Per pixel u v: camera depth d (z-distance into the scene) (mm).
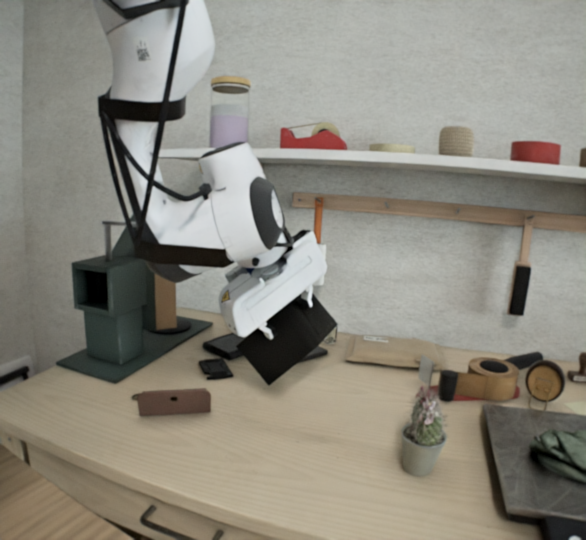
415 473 537
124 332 832
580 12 802
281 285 675
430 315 1047
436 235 1009
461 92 928
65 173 1373
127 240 909
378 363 924
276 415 697
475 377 746
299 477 538
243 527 469
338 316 1131
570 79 836
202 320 1141
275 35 1052
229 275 698
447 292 1023
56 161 1380
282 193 1124
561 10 814
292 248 639
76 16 1255
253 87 1099
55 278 1474
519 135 900
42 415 632
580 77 827
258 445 609
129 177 462
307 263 702
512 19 854
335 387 806
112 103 411
